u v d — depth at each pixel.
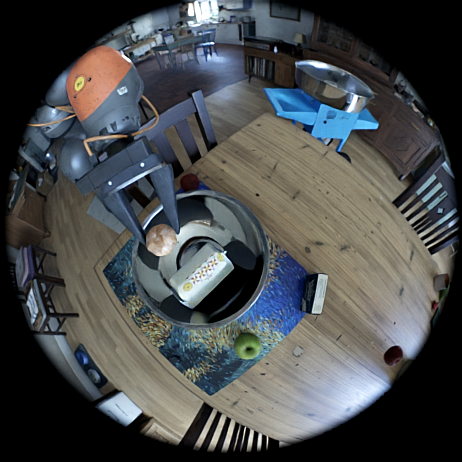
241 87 2.127
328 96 0.641
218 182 0.623
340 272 0.485
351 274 0.477
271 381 0.380
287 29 1.181
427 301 0.367
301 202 0.576
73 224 1.513
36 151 1.972
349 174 0.607
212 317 0.398
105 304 1.194
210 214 0.531
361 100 0.573
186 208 0.516
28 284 0.753
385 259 0.476
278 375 0.386
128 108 0.195
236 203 0.464
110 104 0.169
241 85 2.155
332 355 0.388
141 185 0.822
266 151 0.662
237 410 0.339
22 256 0.785
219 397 0.365
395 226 0.513
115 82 0.157
